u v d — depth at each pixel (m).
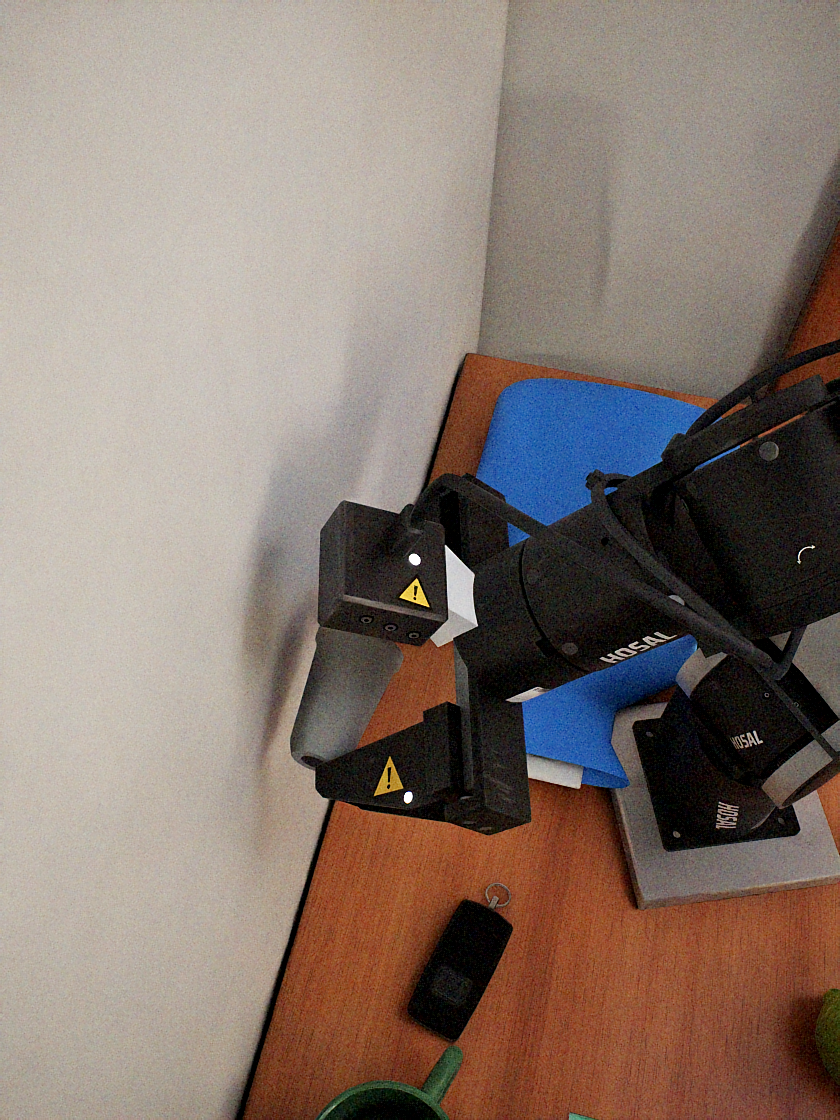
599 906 0.700
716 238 0.923
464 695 0.423
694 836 0.703
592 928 0.692
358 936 0.687
